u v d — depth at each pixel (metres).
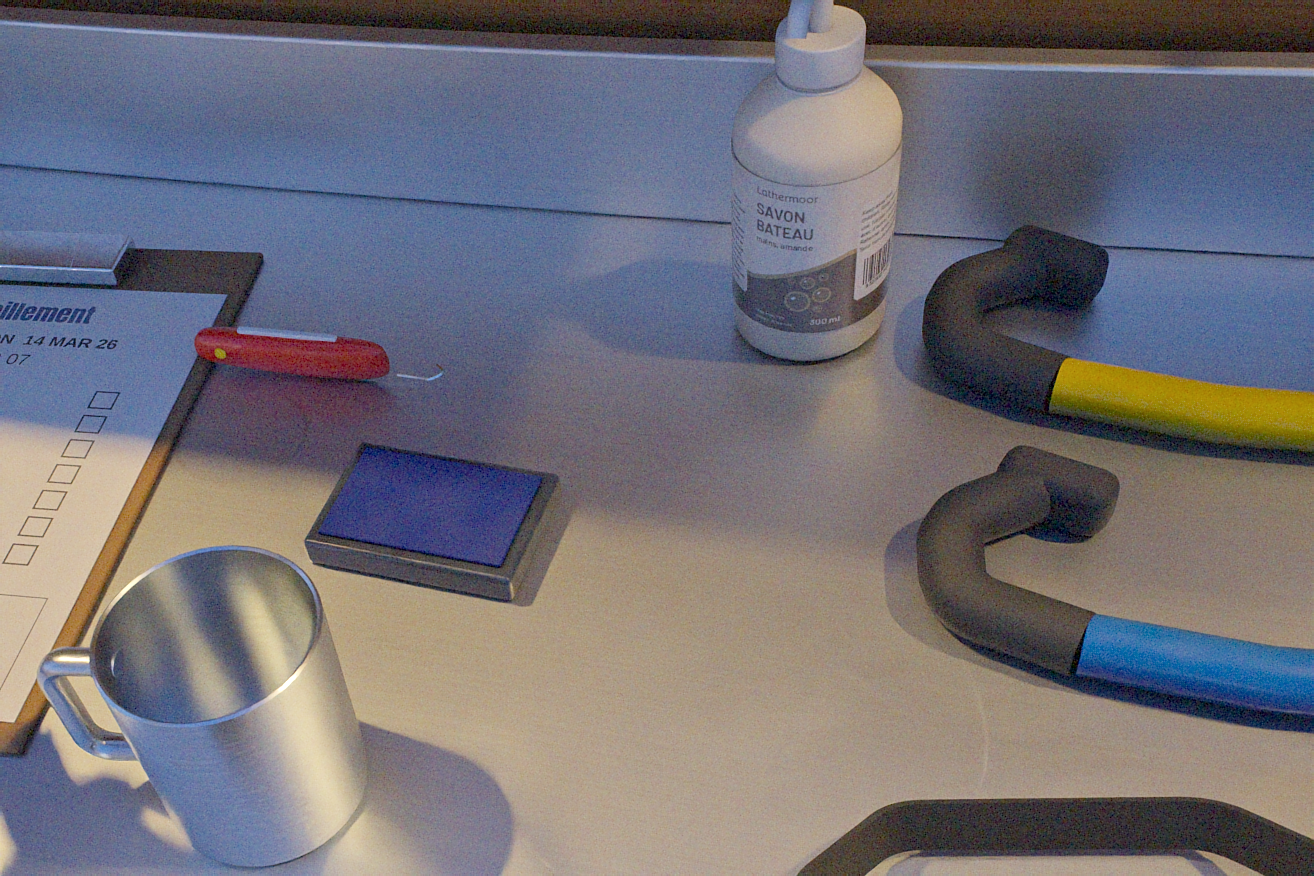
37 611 0.663
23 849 0.591
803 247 0.653
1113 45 0.689
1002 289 0.694
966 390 0.679
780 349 0.700
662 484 0.668
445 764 0.589
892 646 0.597
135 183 0.871
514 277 0.773
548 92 0.749
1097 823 0.522
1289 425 0.616
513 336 0.744
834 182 0.629
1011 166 0.707
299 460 0.709
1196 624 0.585
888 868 0.537
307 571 0.664
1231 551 0.604
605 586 0.635
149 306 0.789
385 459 0.678
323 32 0.769
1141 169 0.691
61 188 0.877
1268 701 0.543
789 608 0.615
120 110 0.839
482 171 0.796
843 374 0.696
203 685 0.595
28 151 0.883
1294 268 0.699
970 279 0.688
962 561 0.587
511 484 0.658
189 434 0.730
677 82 0.725
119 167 0.871
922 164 0.719
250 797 0.533
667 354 0.721
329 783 0.553
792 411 0.686
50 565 0.680
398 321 0.763
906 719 0.574
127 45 0.805
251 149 0.832
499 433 0.703
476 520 0.647
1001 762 0.558
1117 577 0.603
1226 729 0.554
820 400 0.688
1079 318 0.698
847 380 0.693
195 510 0.697
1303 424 0.614
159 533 0.691
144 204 0.856
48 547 0.687
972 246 0.740
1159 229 0.710
